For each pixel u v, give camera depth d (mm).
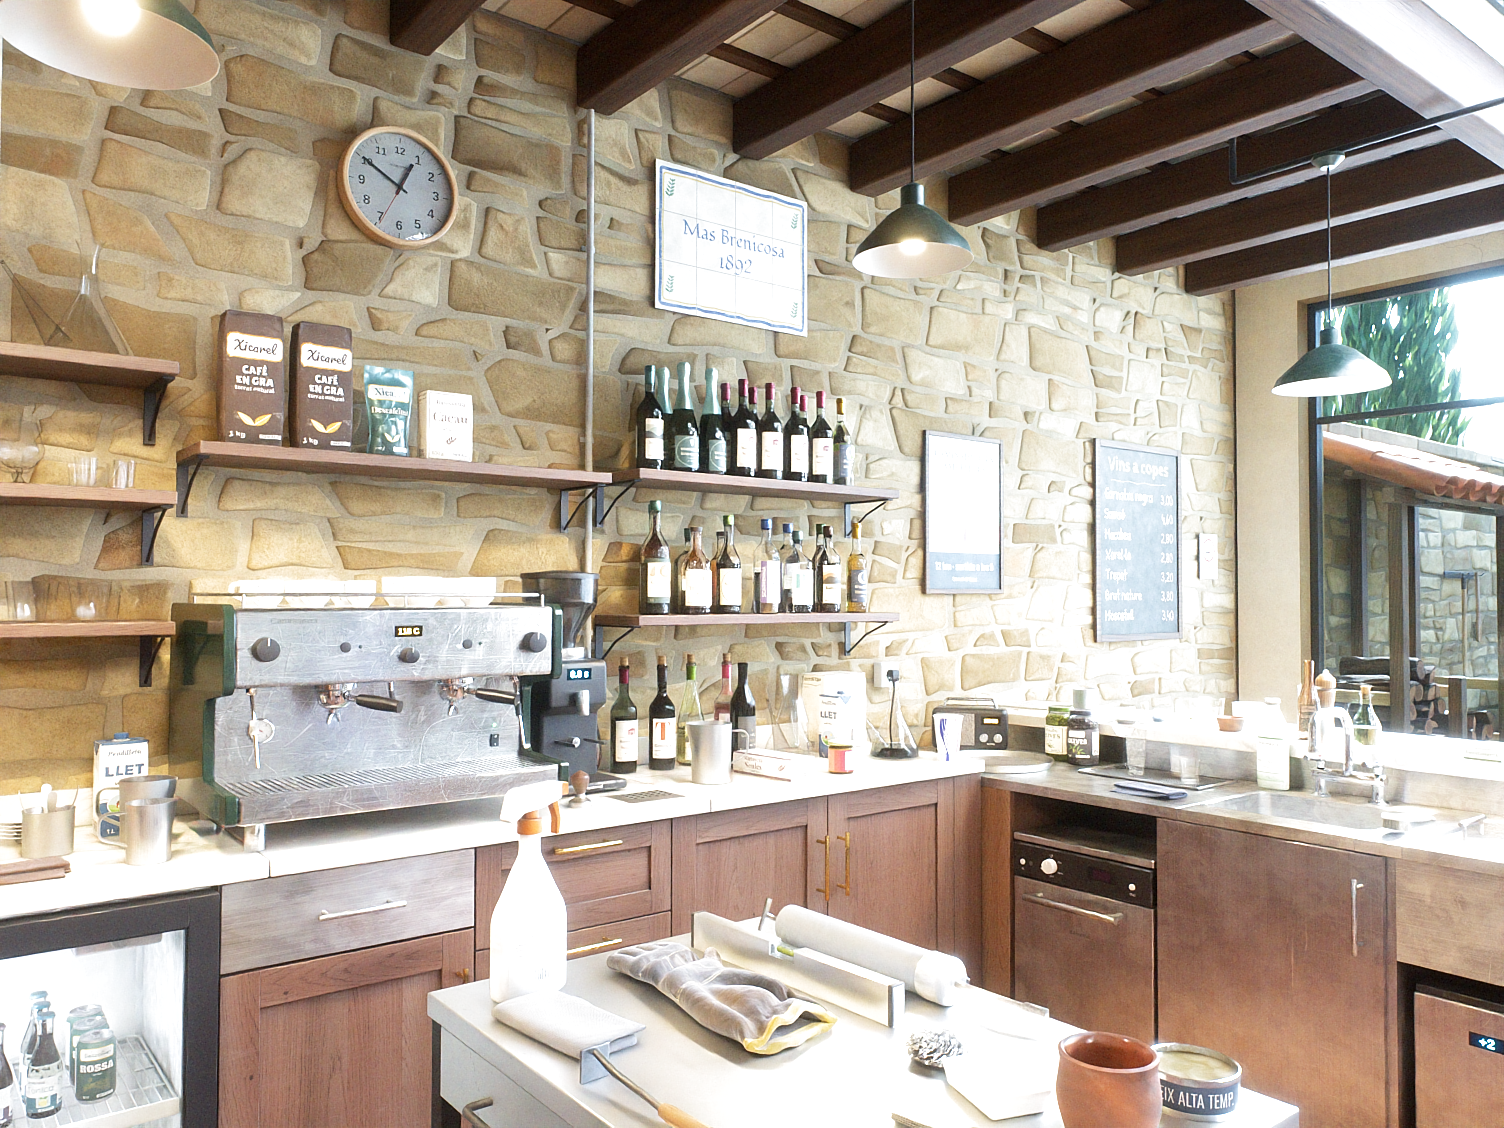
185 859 2081
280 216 2675
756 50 3236
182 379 2545
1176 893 2860
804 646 3681
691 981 1392
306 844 2207
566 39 3193
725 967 1545
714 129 3490
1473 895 2347
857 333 3875
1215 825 2779
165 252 2520
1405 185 3907
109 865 2034
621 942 2573
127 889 1937
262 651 2120
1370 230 4521
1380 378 3333
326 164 2756
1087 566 4668
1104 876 3027
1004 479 4340
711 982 1404
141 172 2488
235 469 2612
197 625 2272
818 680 3512
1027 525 4426
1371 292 5042
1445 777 2875
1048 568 4495
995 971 3315
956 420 4172
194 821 2427
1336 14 2635
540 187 3118
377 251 2820
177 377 2539
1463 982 2473
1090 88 3076
